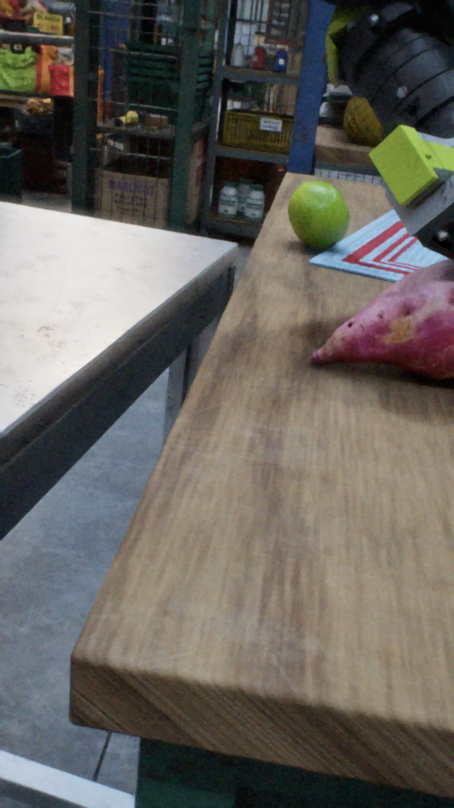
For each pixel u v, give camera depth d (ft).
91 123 10.597
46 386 1.089
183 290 1.595
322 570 0.853
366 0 1.379
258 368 1.370
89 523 5.461
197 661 0.708
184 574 0.820
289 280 1.919
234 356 1.410
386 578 0.853
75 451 1.218
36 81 20.654
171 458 1.043
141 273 1.654
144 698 0.708
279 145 12.604
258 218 13.312
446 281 1.299
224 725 0.708
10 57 19.057
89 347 1.239
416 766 0.696
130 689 0.705
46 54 20.476
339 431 1.175
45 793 3.031
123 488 5.928
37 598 4.692
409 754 0.691
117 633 0.729
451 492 1.042
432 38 1.385
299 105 3.591
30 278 1.537
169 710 0.710
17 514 1.059
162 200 10.989
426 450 1.149
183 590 0.796
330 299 1.808
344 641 0.753
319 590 0.821
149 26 13.064
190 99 10.060
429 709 0.685
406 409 1.277
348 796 0.831
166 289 1.569
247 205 13.248
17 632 4.414
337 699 0.685
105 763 3.690
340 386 1.336
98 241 1.863
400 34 1.386
